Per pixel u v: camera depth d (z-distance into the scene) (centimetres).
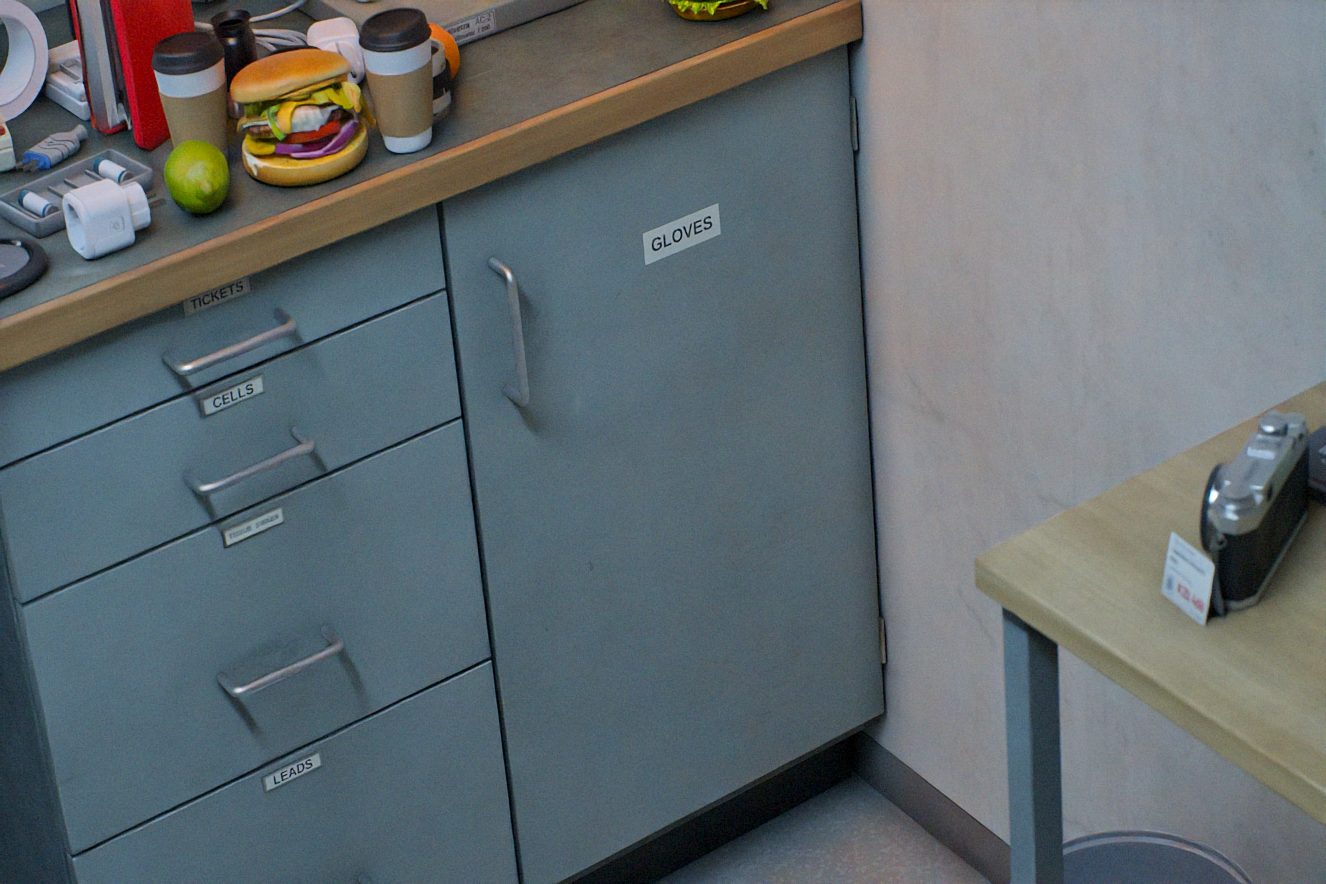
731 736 309.8
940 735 314.7
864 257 299.2
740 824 324.7
